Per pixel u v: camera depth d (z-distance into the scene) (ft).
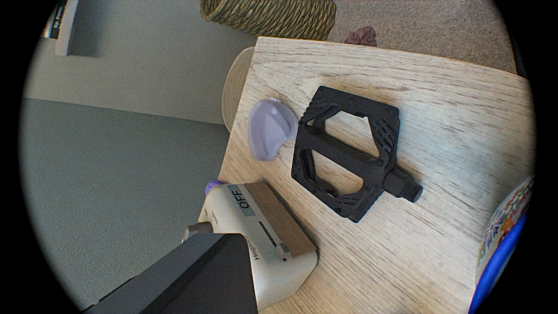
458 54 2.069
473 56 1.960
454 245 0.466
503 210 0.271
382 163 0.539
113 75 2.993
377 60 0.656
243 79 3.841
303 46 0.901
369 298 0.605
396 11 2.595
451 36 2.120
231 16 2.652
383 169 0.541
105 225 1.223
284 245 0.656
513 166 0.393
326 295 0.716
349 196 0.604
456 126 0.489
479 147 0.450
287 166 0.914
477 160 0.451
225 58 3.866
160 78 3.390
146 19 2.959
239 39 3.873
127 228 1.270
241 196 0.827
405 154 0.576
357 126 0.691
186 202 1.720
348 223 0.685
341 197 0.623
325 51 0.812
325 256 0.737
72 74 2.676
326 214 0.751
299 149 0.761
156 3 2.947
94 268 0.949
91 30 2.617
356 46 0.714
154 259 1.144
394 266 0.565
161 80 3.410
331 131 0.764
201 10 2.942
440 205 0.501
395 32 2.599
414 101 0.568
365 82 0.682
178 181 1.962
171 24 3.175
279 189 0.939
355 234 0.664
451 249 0.470
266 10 2.651
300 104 0.887
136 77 3.185
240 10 2.574
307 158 0.795
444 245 0.483
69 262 0.907
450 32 2.127
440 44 2.206
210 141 3.211
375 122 0.566
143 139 2.532
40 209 1.090
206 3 3.063
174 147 2.614
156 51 3.207
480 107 0.452
